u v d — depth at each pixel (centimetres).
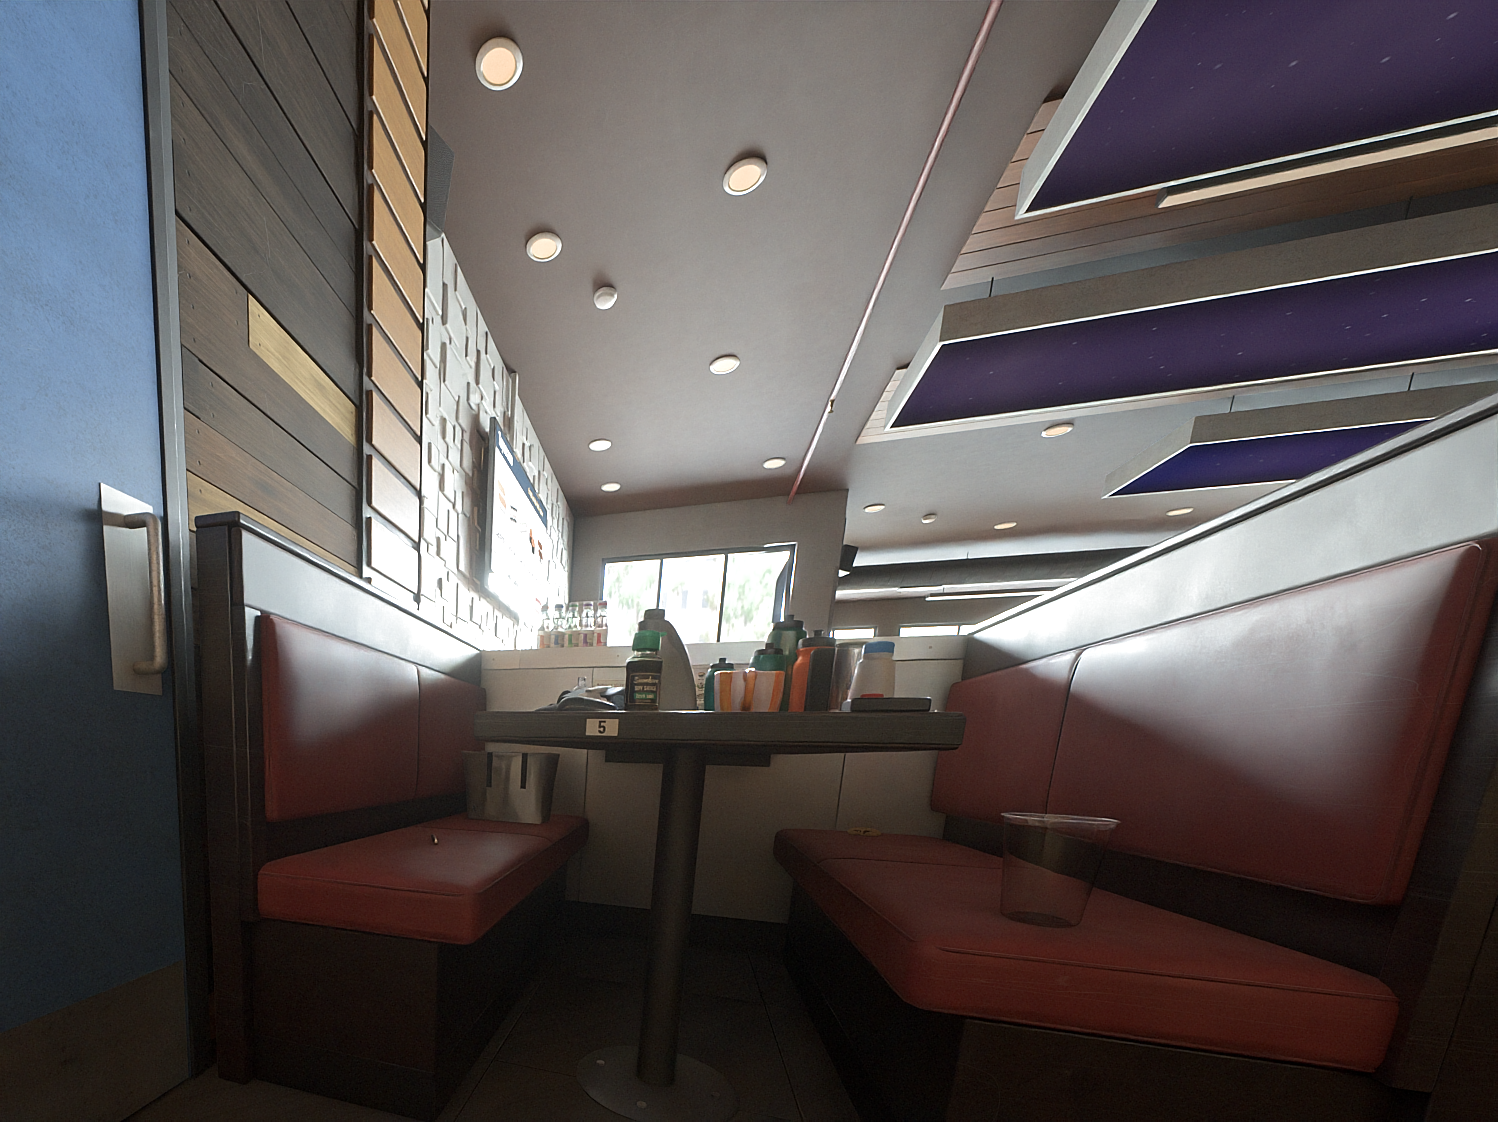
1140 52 176.0
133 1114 113.0
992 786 149.6
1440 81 181.4
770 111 222.9
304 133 132.5
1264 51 175.0
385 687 151.8
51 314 85.6
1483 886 61.2
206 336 112.1
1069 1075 77.9
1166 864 102.4
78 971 98.5
